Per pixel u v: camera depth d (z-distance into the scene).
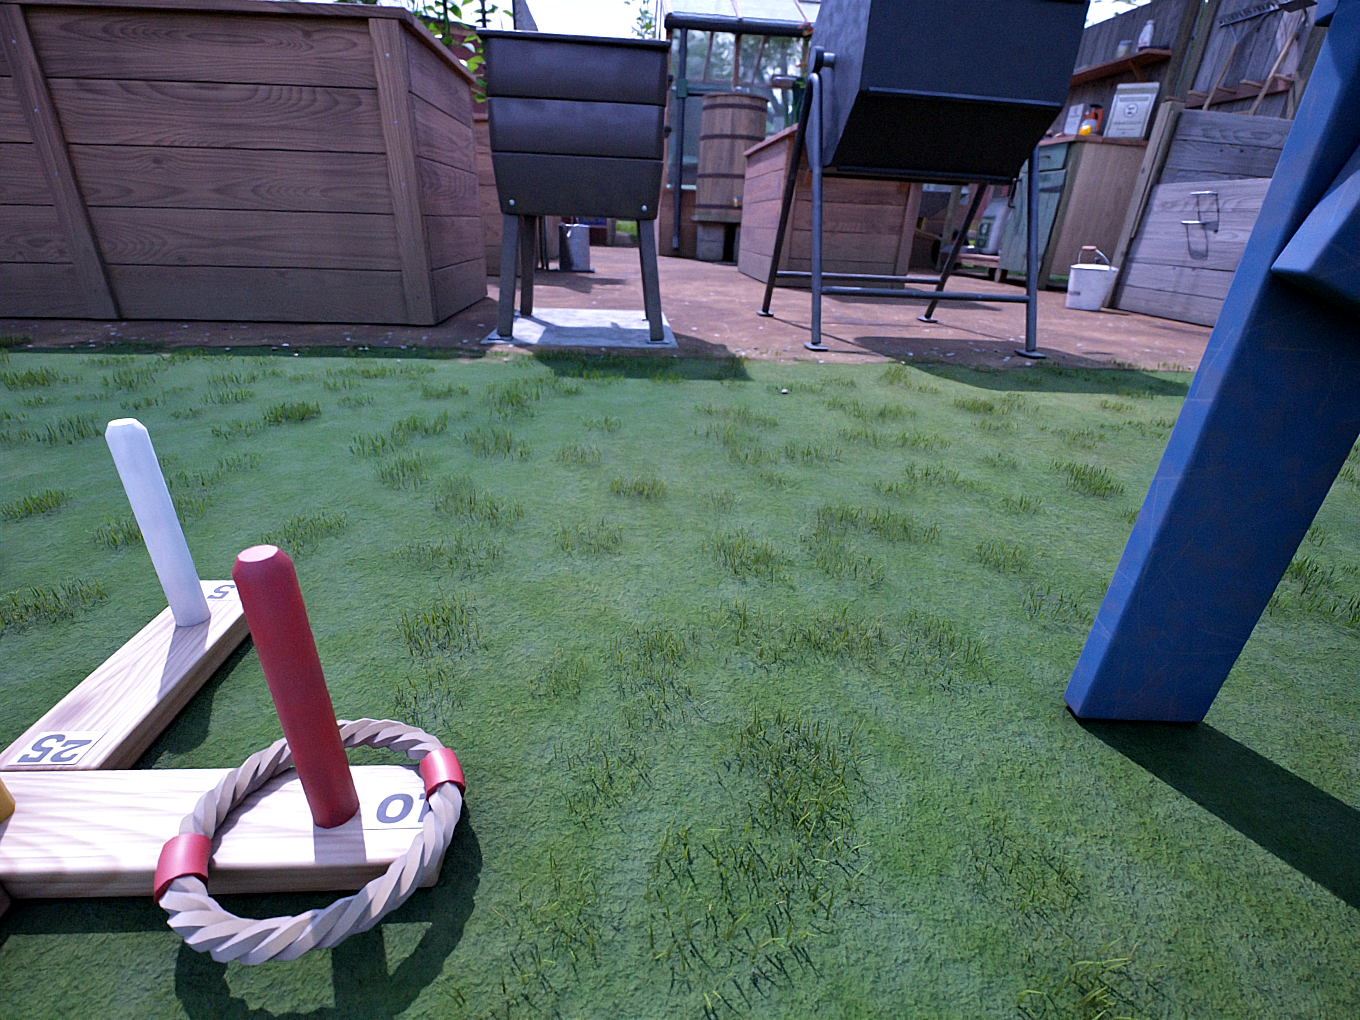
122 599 0.504
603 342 1.599
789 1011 0.258
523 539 0.629
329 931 0.245
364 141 1.543
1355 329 0.301
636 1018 0.253
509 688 0.430
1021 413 1.164
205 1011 0.247
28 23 1.375
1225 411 0.321
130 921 0.277
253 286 1.670
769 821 0.342
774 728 0.406
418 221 1.618
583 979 0.266
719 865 0.317
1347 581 0.619
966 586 0.580
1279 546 0.356
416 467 0.755
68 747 0.332
